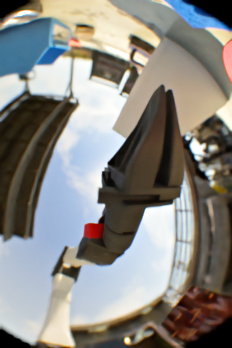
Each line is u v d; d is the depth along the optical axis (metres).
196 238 1.927
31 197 1.126
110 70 1.452
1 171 1.010
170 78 0.066
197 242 1.805
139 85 0.099
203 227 0.724
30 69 0.064
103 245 0.105
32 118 1.663
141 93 0.111
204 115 0.075
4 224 0.566
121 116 0.172
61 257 0.175
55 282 0.093
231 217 0.356
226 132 1.053
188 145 3.858
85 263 0.119
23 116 1.545
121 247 0.088
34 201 1.223
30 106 1.736
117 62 1.210
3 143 1.129
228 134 0.971
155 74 0.072
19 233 0.861
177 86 0.070
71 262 0.151
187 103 0.081
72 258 0.139
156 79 0.078
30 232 0.982
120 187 0.050
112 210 0.085
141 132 0.060
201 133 1.359
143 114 0.057
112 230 0.088
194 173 2.968
